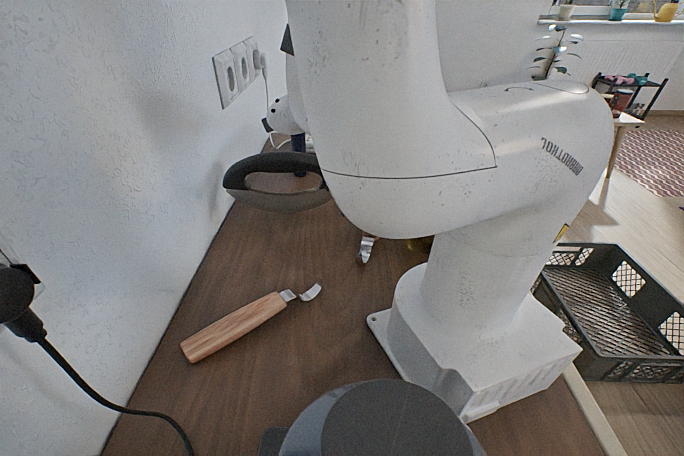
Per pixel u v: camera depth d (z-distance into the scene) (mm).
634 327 1316
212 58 496
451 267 260
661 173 2403
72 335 252
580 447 286
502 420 303
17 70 203
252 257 484
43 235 225
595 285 1508
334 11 122
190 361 341
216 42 511
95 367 277
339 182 162
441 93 133
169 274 393
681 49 2988
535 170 167
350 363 349
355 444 116
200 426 299
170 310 398
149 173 346
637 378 1131
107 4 277
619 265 1470
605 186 2252
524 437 292
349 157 148
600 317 1356
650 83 2995
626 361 1047
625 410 1064
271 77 896
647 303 1333
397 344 332
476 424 301
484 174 153
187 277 440
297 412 309
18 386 211
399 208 152
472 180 152
